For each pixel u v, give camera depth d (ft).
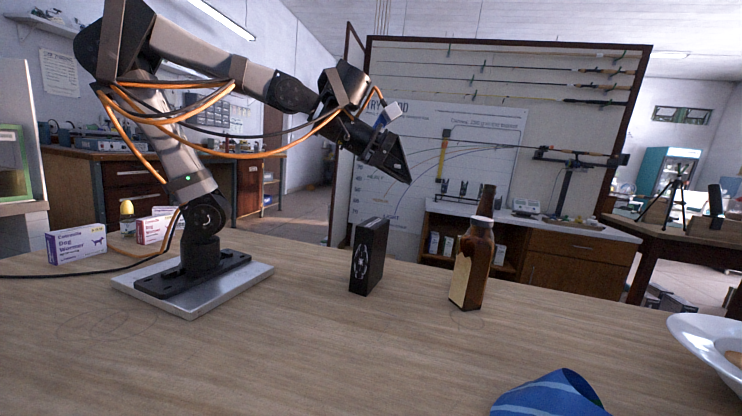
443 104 6.982
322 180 25.020
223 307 1.471
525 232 5.909
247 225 11.605
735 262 5.069
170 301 1.376
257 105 14.526
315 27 18.064
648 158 20.243
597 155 6.051
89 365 1.037
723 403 1.208
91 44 1.220
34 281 1.507
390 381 1.122
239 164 10.728
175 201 10.282
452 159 7.186
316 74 20.982
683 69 17.964
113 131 7.648
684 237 5.072
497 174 7.018
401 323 1.511
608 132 6.376
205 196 1.515
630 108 6.189
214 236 1.724
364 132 1.630
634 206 20.833
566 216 5.802
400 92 7.201
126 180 6.707
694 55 15.873
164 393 0.962
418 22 15.746
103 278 1.610
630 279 10.485
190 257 1.567
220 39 11.432
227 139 10.040
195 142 11.010
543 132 6.663
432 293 1.881
